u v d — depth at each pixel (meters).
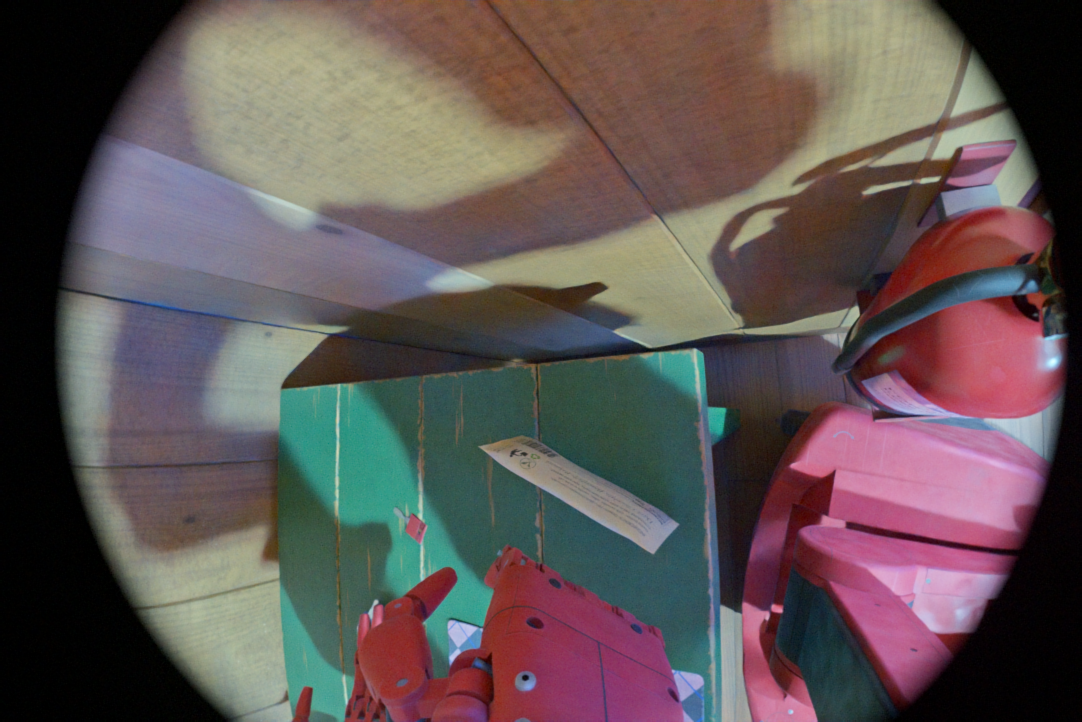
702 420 0.339
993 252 0.220
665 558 0.335
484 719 0.110
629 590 0.345
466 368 1.037
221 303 0.516
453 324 0.701
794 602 0.513
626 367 0.372
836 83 0.191
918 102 0.198
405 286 0.490
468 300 0.560
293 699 0.541
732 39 0.168
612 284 0.514
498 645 0.131
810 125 0.224
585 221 0.342
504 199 0.302
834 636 0.398
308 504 0.558
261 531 0.588
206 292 0.468
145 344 0.486
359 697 0.354
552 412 0.400
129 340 0.470
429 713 0.118
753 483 0.986
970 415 0.268
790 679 0.482
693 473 0.334
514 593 0.156
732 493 1.005
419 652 0.138
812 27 0.159
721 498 1.015
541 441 0.402
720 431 0.707
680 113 0.217
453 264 0.427
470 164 0.257
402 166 0.255
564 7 0.153
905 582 0.441
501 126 0.224
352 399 0.537
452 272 0.450
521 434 0.413
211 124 0.198
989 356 0.219
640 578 0.342
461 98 0.201
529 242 0.379
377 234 0.349
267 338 0.635
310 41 0.158
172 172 0.233
